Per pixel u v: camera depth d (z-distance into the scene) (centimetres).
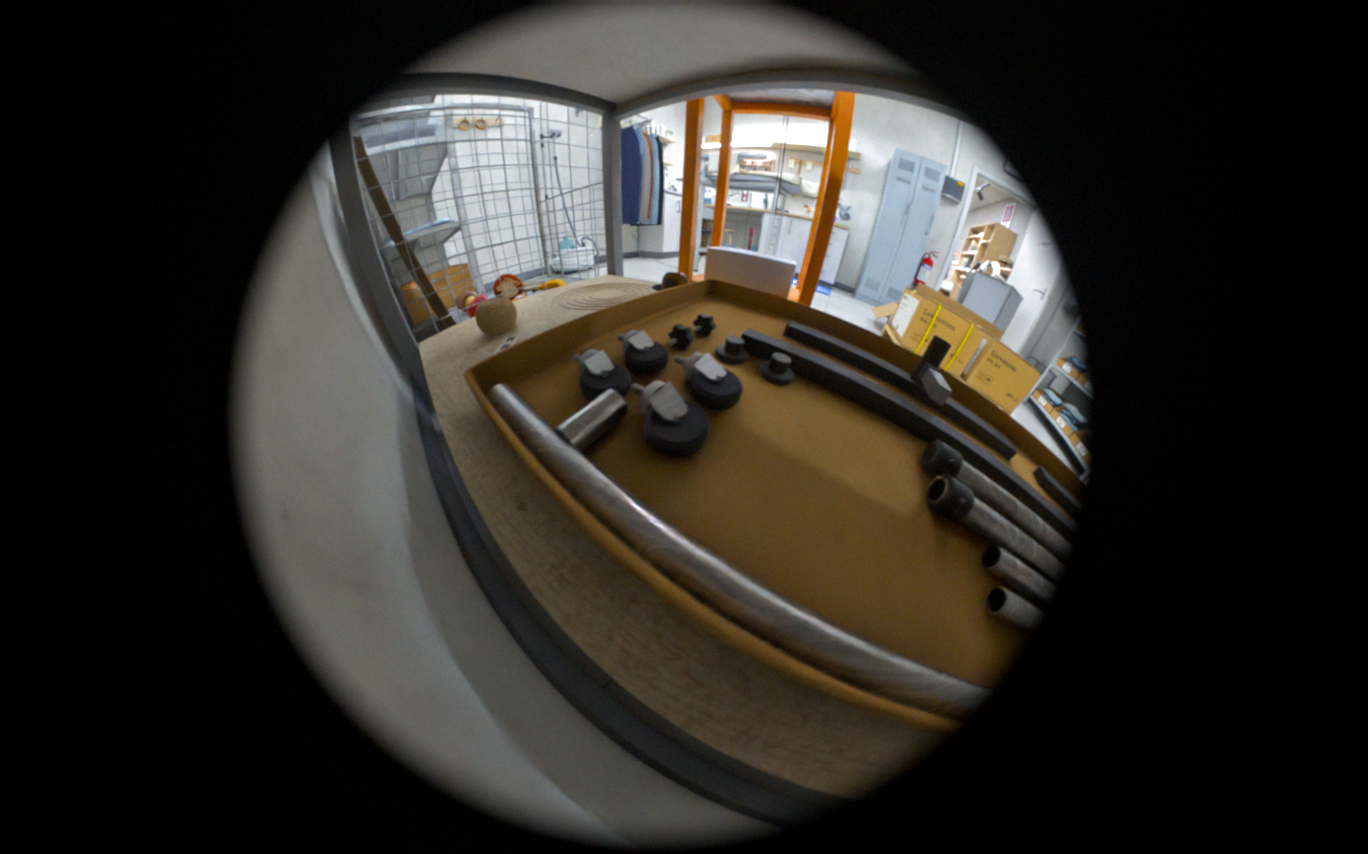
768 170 201.7
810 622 7.1
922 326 71.3
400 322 28.9
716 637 8.4
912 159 80.1
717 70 17.8
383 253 43.0
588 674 18.8
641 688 7.1
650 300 34.8
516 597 23.8
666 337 31.3
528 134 102.5
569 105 27.6
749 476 15.7
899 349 29.3
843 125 20.1
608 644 8.6
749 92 31.0
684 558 9.6
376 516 10.7
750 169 212.9
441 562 15.9
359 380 17.5
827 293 187.0
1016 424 15.9
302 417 6.1
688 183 44.5
